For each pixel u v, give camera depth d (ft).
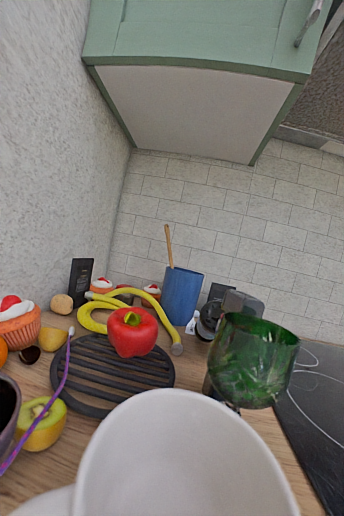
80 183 1.299
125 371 0.822
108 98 1.218
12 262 0.906
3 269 0.859
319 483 0.426
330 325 1.824
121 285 1.694
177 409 0.427
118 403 0.589
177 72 0.915
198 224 1.920
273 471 0.263
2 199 0.764
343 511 0.380
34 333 0.771
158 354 1.031
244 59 0.776
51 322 1.082
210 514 0.325
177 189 1.911
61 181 1.110
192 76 0.924
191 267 1.978
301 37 0.697
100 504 0.281
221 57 0.790
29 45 0.655
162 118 1.367
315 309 1.833
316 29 0.714
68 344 0.801
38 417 0.380
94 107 1.172
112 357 0.903
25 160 0.819
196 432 0.419
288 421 0.652
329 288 1.789
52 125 0.901
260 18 0.762
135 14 0.843
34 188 0.926
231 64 0.801
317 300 1.821
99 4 0.841
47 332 0.772
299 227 1.775
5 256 0.856
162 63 0.874
